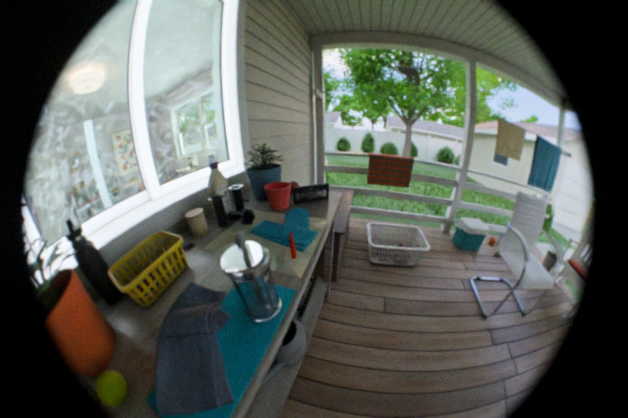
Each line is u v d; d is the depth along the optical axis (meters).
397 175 1.783
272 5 0.631
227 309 0.281
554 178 0.675
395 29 0.972
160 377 0.122
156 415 0.071
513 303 0.726
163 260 0.292
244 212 0.576
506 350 0.445
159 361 0.145
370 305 1.131
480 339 0.631
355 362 0.761
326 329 0.988
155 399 0.093
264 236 0.512
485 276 1.113
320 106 1.716
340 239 1.203
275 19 0.728
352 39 1.206
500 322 0.656
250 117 0.832
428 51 1.035
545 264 0.772
